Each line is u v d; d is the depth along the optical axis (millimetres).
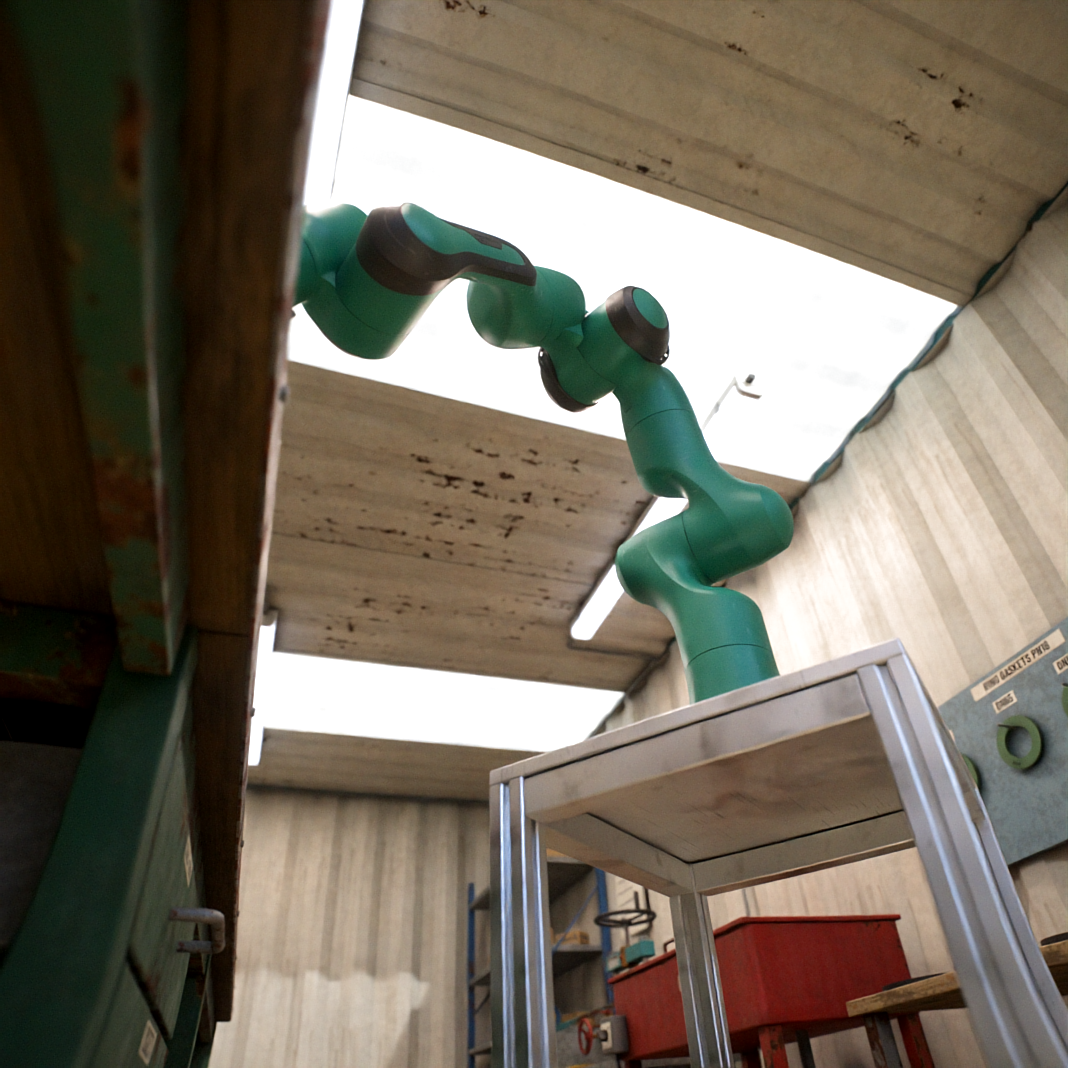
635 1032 2130
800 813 867
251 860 4318
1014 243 2041
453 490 2664
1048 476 1845
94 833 433
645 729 677
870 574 2436
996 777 1797
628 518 2864
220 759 721
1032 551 1865
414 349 2195
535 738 4323
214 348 363
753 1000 1662
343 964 4144
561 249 1984
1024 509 1924
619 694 4015
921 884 2011
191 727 638
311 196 1741
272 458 439
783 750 623
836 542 2583
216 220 313
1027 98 1755
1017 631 1855
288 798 4584
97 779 452
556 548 2963
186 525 453
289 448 2477
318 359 2214
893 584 2328
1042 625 1779
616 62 1636
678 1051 2034
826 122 1783
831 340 2273
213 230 317
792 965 1724
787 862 924
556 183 1867
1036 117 1791
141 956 498
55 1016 378
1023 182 1900
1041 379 1914
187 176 297
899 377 2423
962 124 1777
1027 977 438
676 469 1018
